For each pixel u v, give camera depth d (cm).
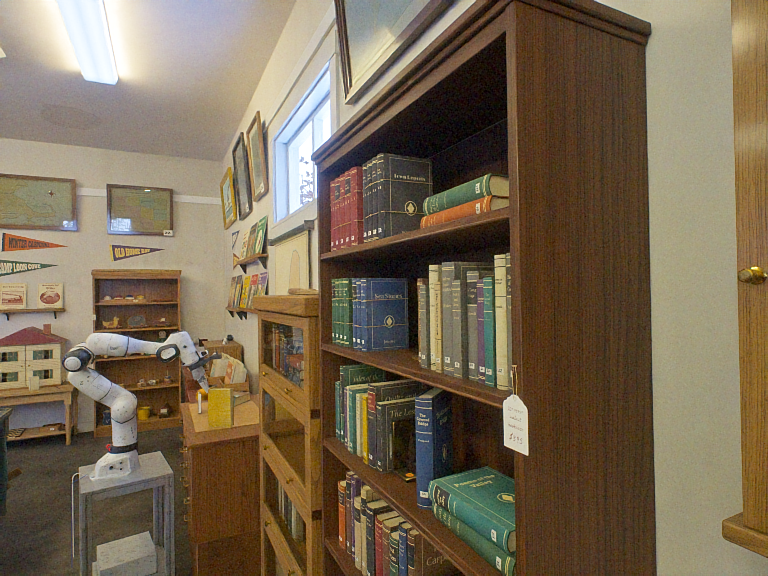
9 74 350.2
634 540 72.8
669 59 72.8
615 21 71.2
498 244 100.5
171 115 435.3
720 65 66.2
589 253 69.1
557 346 65.8
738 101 53.8
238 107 419.2
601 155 70.7
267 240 347.9
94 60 318.0
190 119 446.0
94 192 524.5
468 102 97.4
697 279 69.4
